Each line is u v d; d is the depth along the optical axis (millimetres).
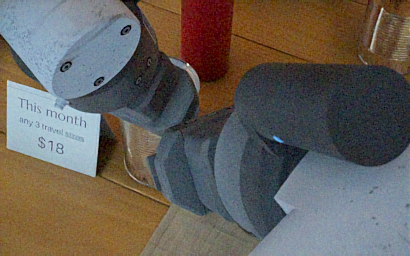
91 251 689
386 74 249
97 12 397
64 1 398
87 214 714
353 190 270
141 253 687
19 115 736
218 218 714
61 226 705
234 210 380
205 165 413
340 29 890
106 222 709
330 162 293
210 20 757
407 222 259
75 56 402
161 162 445
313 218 271
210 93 819
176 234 701
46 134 736
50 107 718
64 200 724
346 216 264
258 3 916
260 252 277
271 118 293
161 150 453
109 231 703
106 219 711
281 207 329
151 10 903
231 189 371
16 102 729
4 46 857
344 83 245
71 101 517
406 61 827
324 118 246
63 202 722
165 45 865
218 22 762
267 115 297
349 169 278
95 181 739
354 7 916
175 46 864
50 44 395
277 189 328
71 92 429
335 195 273
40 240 695
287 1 920
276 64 317
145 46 513
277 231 281
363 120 248
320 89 254
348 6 917
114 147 767
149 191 733
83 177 742
